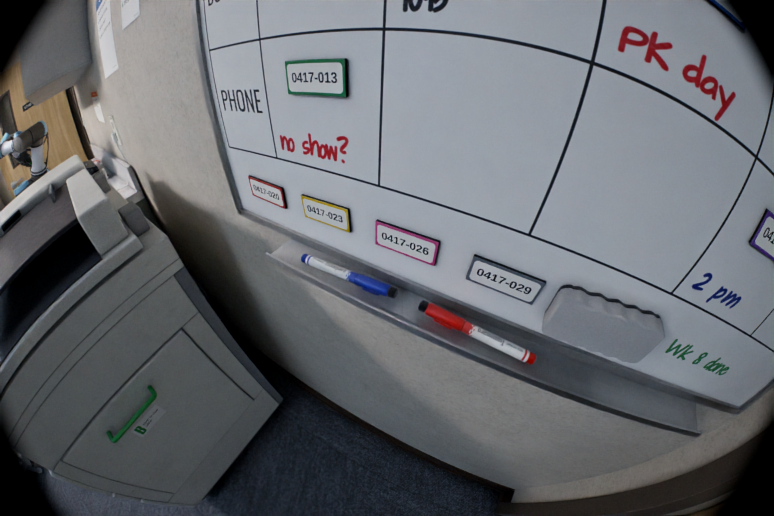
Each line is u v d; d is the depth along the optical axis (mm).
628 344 178
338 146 241
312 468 893
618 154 132
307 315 554
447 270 267
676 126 100
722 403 146
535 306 237
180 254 938
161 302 437
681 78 82
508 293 239
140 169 659
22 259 190
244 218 441
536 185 175
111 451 327
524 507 604
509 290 237
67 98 1215
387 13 149
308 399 1119
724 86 63
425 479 881
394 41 160
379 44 166
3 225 222
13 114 655
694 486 141
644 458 298
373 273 323
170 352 476
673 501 163
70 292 258
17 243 214
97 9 302
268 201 346
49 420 194
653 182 127
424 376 459
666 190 123
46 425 183
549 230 189
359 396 762
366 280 296
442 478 882
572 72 121
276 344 888
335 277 320
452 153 193
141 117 454
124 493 341
